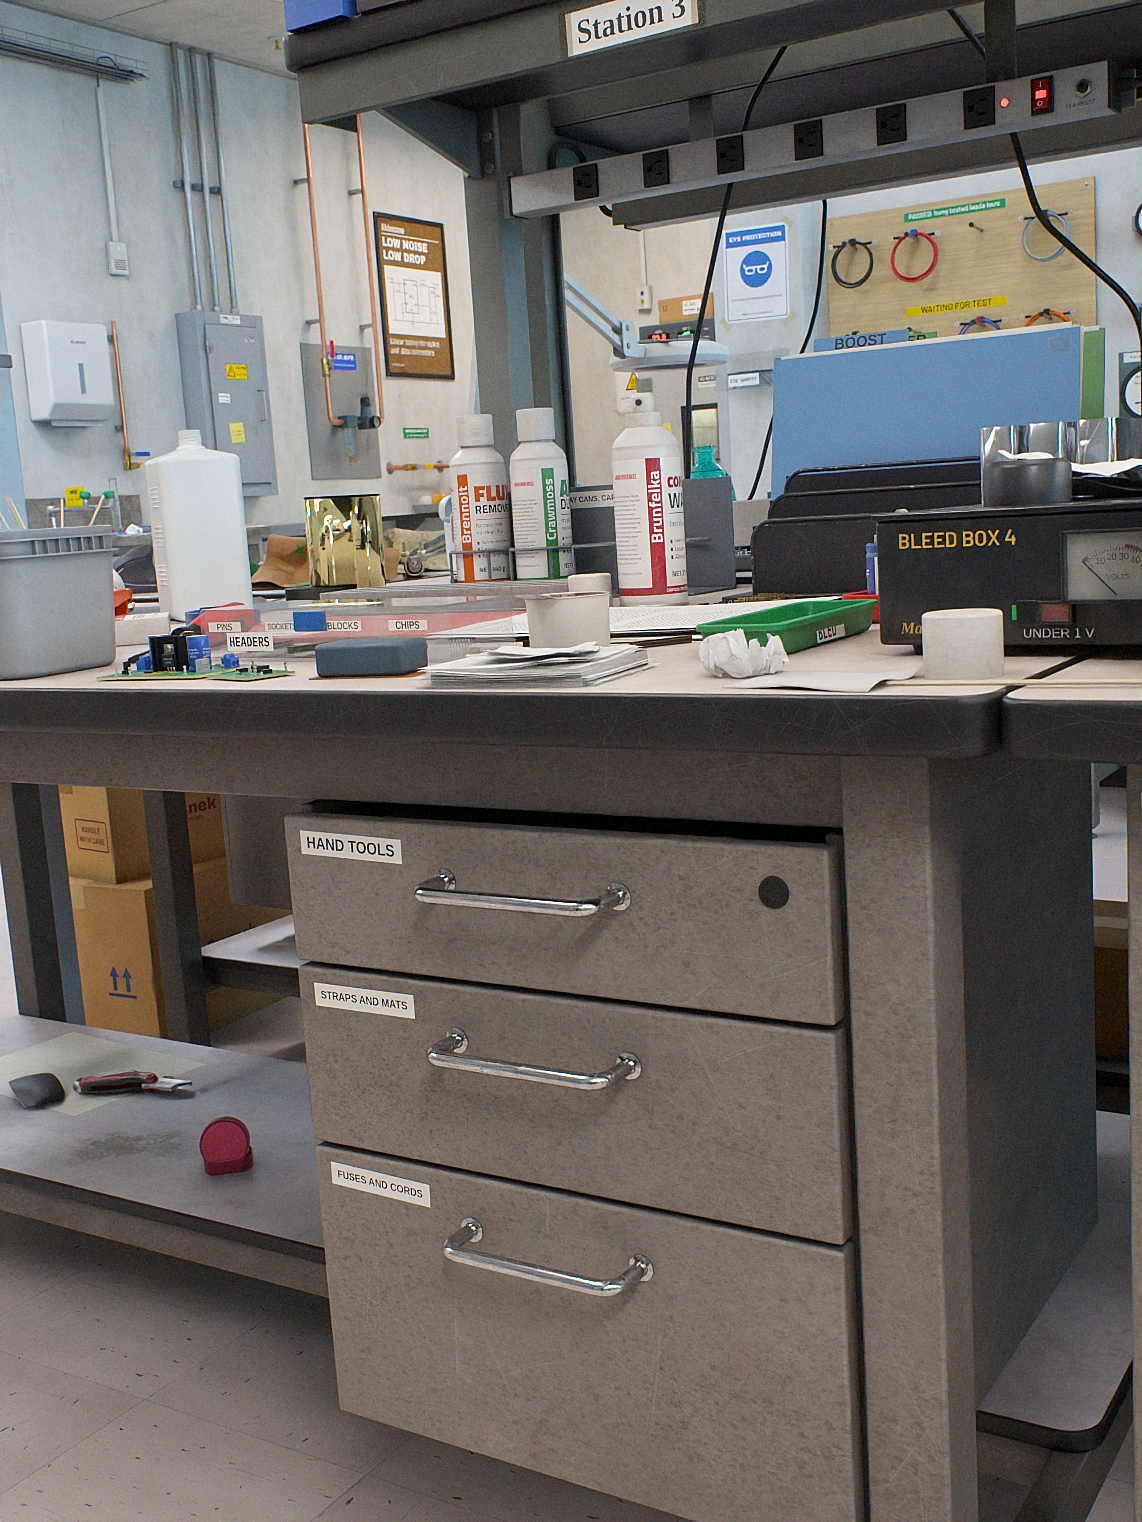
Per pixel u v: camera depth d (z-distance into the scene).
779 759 0.914
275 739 1.115
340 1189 1.128
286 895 2.722
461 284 7.933
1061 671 0.865
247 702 1.036
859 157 1.659
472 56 1.565
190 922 2.722
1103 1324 1.379
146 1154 1.893
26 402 5.770
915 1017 0.883
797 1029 0.917
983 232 4.623
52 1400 1.749
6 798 2.417
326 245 7.092
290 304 6.910
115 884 2.882
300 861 1.096
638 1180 0.992
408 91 1.610
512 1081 1.031
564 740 0.913
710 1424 0.994
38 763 1.250
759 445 5.020
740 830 1.364
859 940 0.893
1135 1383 0.852
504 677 0.946
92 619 1.259
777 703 0.838
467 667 0.962
